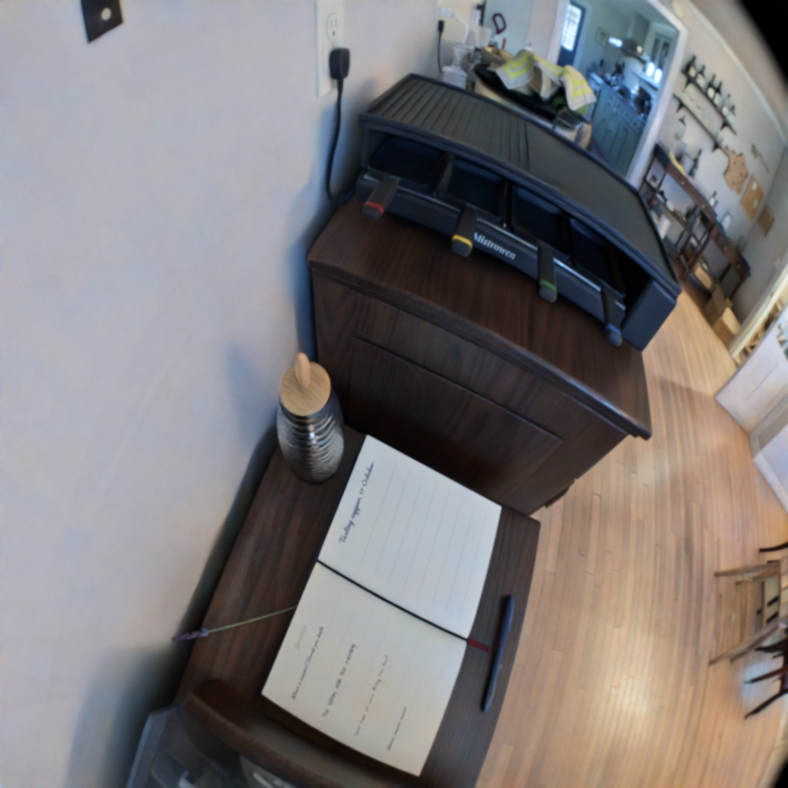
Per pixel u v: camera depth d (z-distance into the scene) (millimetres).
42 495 144
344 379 540
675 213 1787
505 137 324
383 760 298
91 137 109
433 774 299
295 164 331
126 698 263
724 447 1304
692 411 1409
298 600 386
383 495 433
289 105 272
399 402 511
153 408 246
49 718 139
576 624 981
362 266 363
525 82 502
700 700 677
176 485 307
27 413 124
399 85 369
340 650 353
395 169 378
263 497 440
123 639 253
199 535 378
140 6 87
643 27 1637
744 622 681
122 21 81
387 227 395
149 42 109
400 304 373
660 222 1935
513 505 586
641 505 1166
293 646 353
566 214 382
